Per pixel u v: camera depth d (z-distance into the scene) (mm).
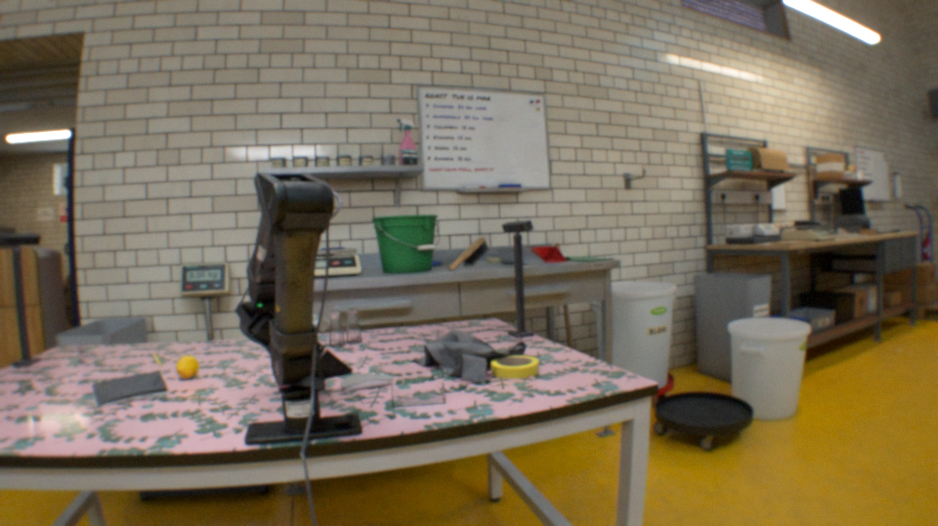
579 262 2088
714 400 2131
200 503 1553
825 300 2995
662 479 1653
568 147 2842
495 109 2680
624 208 2968
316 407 679
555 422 775
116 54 2041
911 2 4603
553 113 2813
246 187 2272
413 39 2546
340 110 2422
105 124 2034
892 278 3680
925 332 2952
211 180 2216
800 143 3635
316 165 2236
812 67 3762
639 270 3004
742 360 2140
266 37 2295
